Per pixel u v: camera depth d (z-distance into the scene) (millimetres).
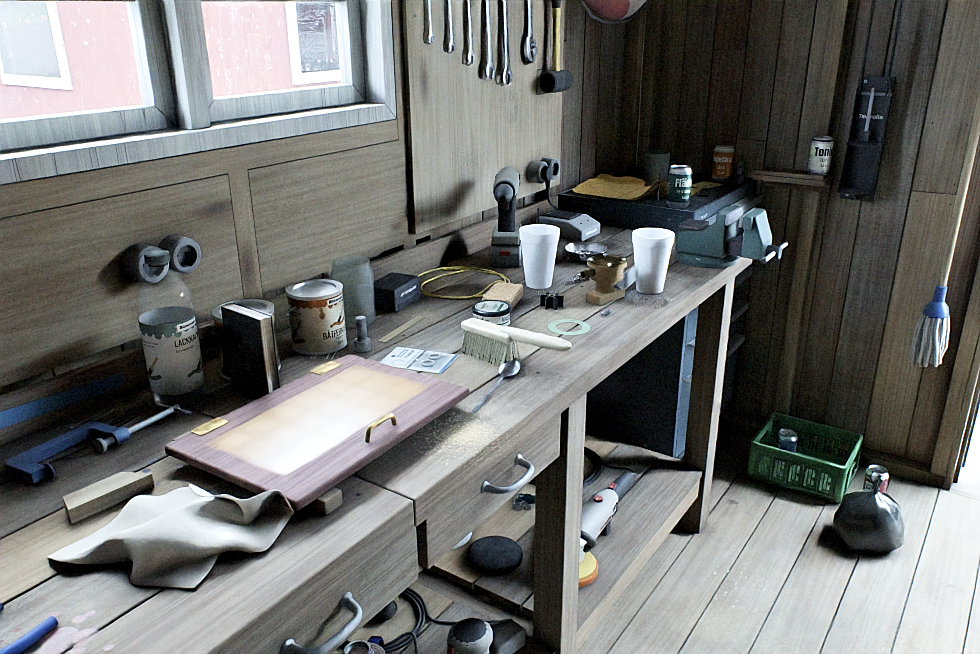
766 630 2044
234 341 1315
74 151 1214
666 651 1979
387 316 1680
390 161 1802
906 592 2174
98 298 1293
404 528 1047
